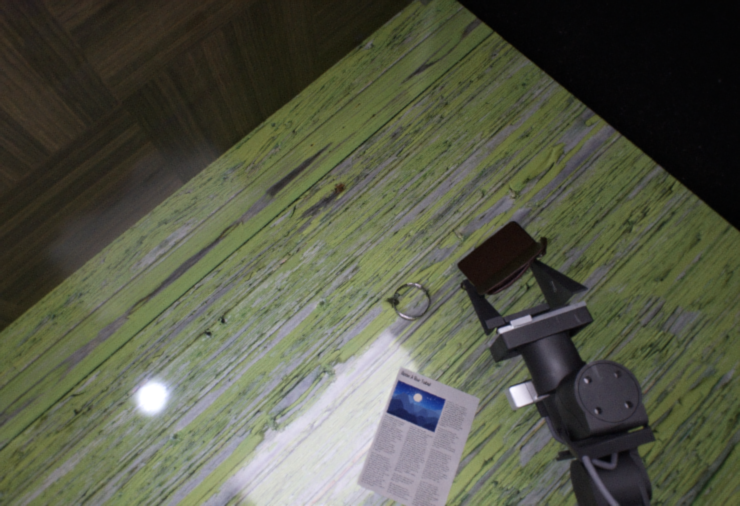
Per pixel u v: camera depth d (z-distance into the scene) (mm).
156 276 1086
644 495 547
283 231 1111
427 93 1200
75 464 987
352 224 1115
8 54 659
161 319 1061
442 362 1035
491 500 966
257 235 1109
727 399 1012
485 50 1230
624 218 1115
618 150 1158
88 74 767
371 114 1187
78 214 971
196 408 1014
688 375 1025
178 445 995
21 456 991
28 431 1003
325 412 1010
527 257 638
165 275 1086
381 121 1182
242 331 1054
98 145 883
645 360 1034
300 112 1189
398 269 1087
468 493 970
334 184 1140
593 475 525
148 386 1025
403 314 1061
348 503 966
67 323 1060
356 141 1168
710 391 1017
